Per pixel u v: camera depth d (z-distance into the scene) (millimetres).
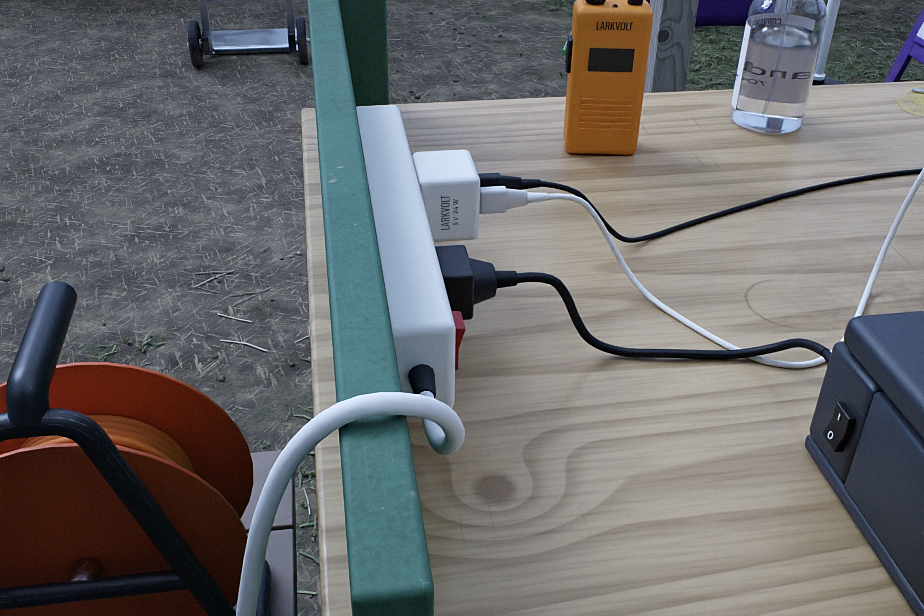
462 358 549
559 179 740
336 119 503
